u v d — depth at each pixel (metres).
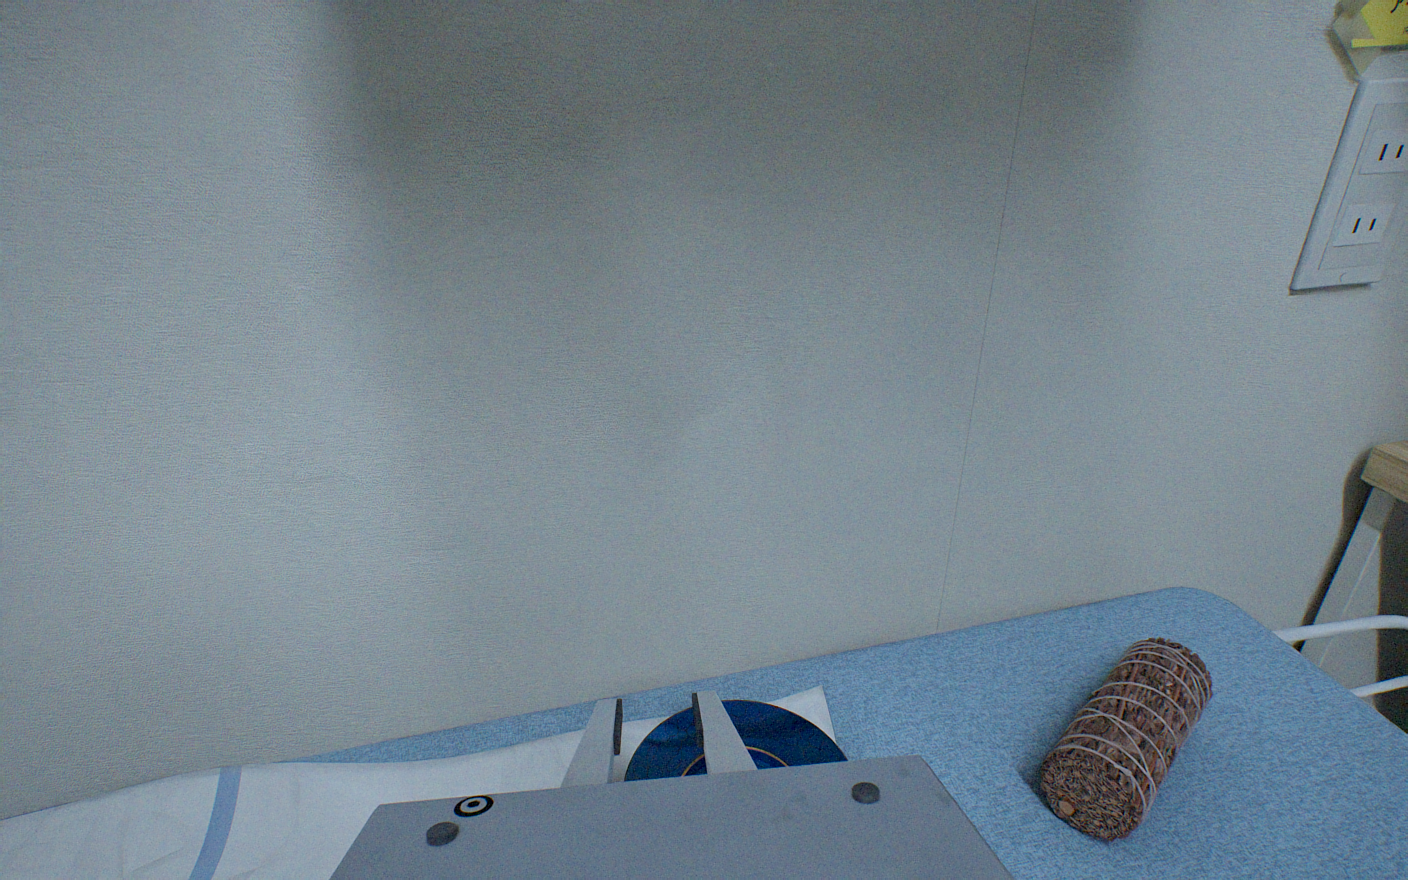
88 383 0.338
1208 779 0.354
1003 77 0.382
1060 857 0.320
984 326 0.443
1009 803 0.343
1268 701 0.396
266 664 0.421
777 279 0.398
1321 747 0.370
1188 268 0.463
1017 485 0.504
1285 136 0.439
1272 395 0.528
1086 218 0.429
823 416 0.442
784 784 0.172
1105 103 0.402
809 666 0.420
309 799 0.345
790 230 0.388
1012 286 0.436
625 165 0.355
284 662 0.423
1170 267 0.459
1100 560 0.557
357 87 0.315
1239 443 0.541
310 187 0.326
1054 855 0.321
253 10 0.296
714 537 0.460
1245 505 0.572
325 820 0.336
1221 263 0.467
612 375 0.398
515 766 0.360
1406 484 0.541
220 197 0.320
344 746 0.458
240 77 0.304
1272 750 0.368
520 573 0.436
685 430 0.423
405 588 0.422
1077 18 0.379
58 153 0.300
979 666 0.419
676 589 0.470
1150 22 0.389
